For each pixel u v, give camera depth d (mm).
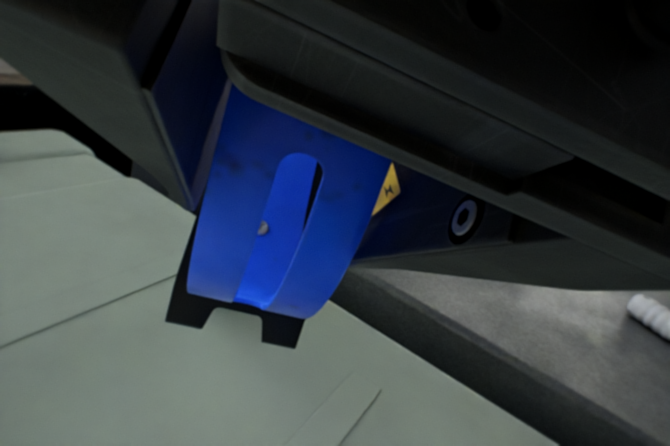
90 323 299
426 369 366
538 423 406
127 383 268
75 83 52
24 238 352
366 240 105
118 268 356
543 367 407
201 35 60
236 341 327
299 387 307
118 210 428
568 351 445
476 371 423
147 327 312
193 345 310
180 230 431
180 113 64
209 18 61
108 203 433
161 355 294
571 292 575
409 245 84
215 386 286
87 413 244
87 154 518
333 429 284
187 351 304
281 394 297
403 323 448
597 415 381
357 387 323
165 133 61
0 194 399
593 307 556
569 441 396
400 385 340
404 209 92
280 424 277
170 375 283
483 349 415
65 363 267
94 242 375
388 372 348
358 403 310
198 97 71
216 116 92
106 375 269
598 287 64
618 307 580
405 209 91
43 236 361
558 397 392
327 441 275
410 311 441
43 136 512
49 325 286
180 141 70
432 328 434
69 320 296
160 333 310
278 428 274
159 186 587
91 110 60
